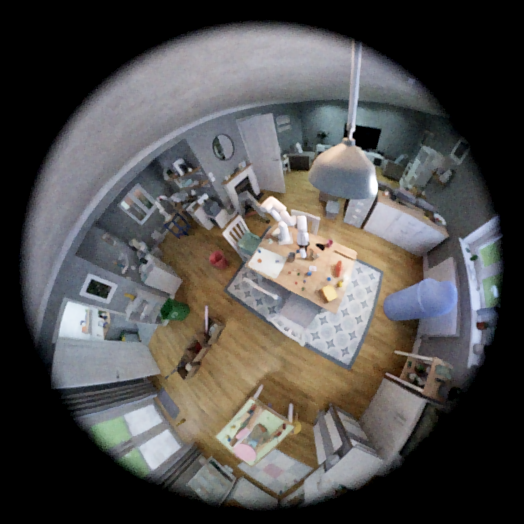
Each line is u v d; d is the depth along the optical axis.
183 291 2.595
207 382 1.594
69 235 0.570
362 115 1.958
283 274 1.373
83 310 1.503
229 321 2.031
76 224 0.620
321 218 2.492
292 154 3.244
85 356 0.712
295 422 0.892
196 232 3.455
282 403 1.236
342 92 1.115
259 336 1.804
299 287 1.262
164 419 1.214
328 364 1.356
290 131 3.223
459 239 0.603
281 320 1.318
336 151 0.330
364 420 0.701
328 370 1.315
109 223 2.205
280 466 0.632
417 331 1.036
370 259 1.821
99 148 0.232
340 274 1.152
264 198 3.305
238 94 0.752
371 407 0.776
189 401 1.441
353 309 1.590
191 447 0.882
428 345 0.736
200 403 1.408
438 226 0.891
